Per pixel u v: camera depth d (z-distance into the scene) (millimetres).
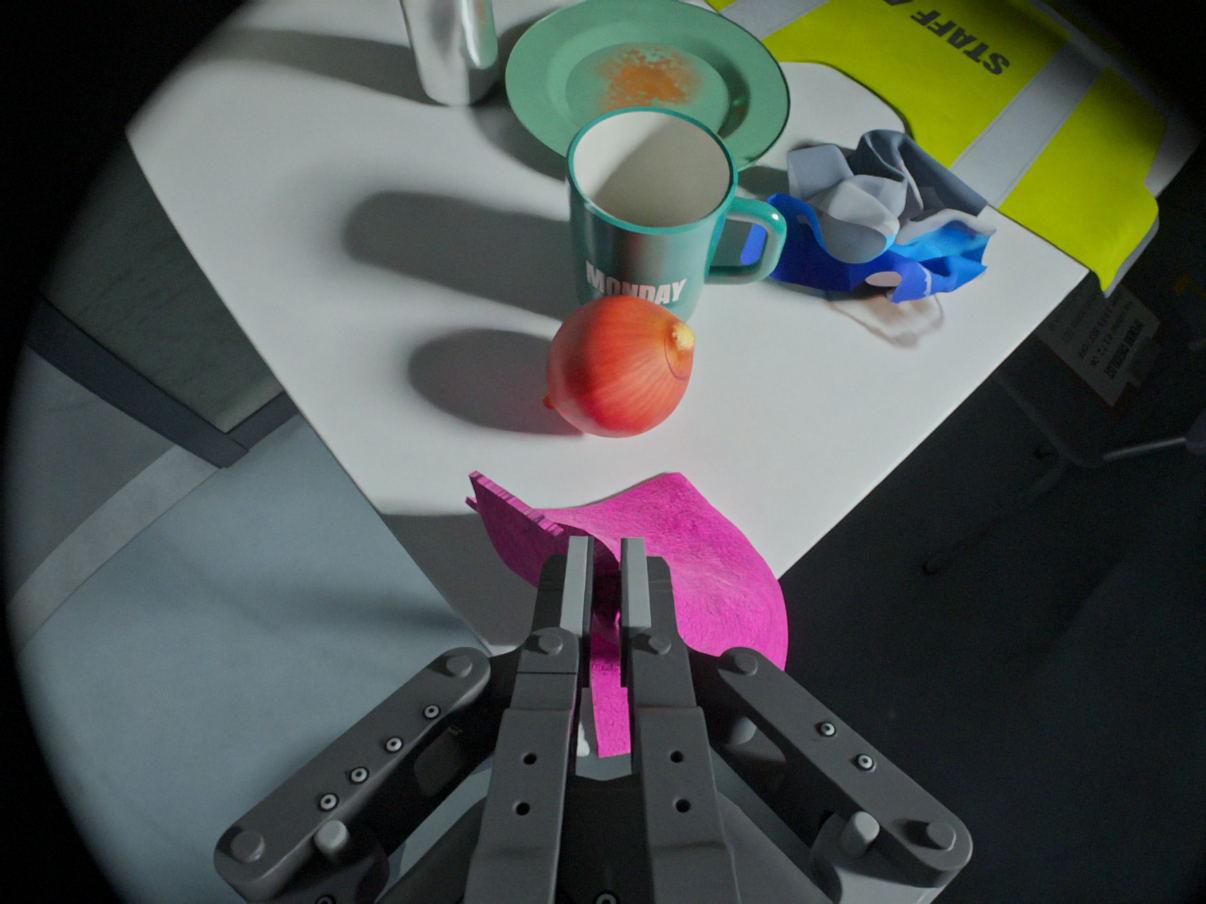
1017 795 1016
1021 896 969
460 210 349
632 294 292
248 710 906
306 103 361
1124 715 1080
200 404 856
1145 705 1091
